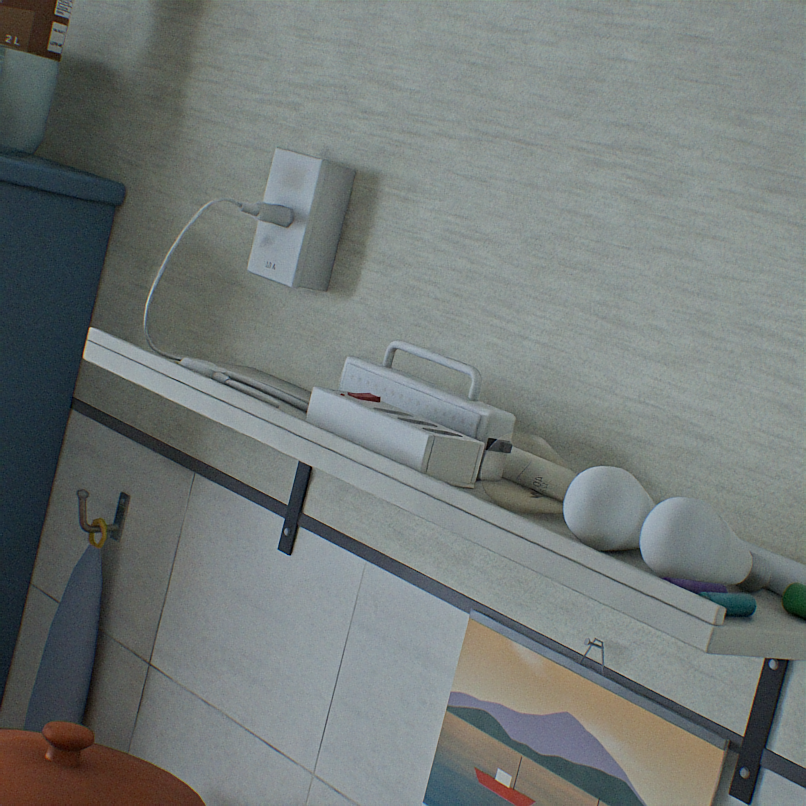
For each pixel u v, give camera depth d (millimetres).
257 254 1959
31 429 2255
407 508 1510
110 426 2206
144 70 2247
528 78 1755
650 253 1617
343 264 1926
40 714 2162
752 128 1551
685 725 1518
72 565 2237
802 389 1482
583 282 1672
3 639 2295
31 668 2278
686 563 1359
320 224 1916
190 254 2132
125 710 2121
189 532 2070
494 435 1630
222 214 2094
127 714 2117
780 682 1461
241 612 1984
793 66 1527
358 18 1955
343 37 1970
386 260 1876
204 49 2159
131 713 2111
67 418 2279
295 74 2024
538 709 1641
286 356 1978
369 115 1923
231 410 1701
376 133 1911
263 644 1950
